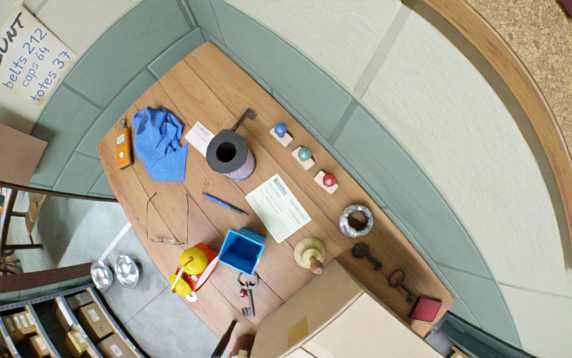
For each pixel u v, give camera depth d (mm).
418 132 225
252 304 461
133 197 520
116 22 351
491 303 268
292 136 555
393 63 183
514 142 110
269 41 350
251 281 482
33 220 1072
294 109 532
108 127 604
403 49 159
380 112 263
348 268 489
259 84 600
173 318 1182
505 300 213
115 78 492
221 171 417
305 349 253
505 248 176
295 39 284
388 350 244
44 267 1149
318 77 324
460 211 240
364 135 345
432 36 123
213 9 407
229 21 401
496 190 157
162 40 535
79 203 1340
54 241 1238
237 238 479
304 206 520
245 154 424
